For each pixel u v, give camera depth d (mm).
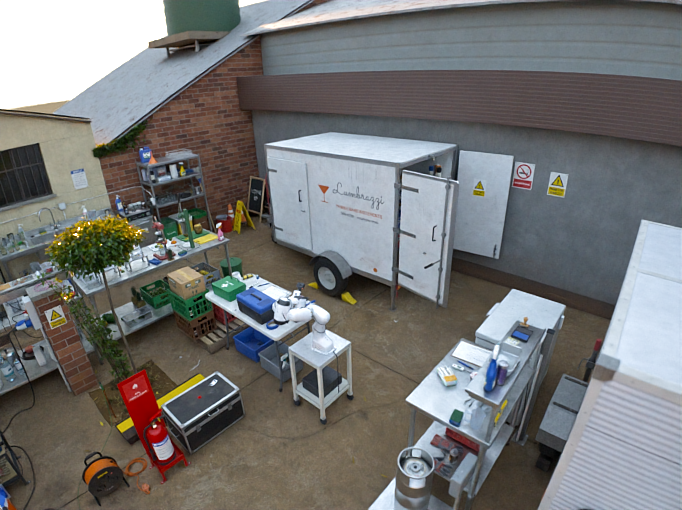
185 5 8048
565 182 4496
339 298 5329
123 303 5339
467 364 2845
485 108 4561
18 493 2649
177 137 6847
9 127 4839
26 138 5051
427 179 3870
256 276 4346
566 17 4165
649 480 1440
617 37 3901
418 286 4430
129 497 2740
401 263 4534
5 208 5042
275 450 3170
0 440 2661
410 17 5423
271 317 3612
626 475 1508
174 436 3105
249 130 7971
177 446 3028
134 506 2675
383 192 4363
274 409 3580
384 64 5980
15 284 3314
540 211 4819
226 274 5606
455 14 4997
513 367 2223
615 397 1448
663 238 2542
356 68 6343
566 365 3964
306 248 5675
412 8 5114
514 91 4272
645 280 2027
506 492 2742
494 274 5540
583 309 4842
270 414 3526
